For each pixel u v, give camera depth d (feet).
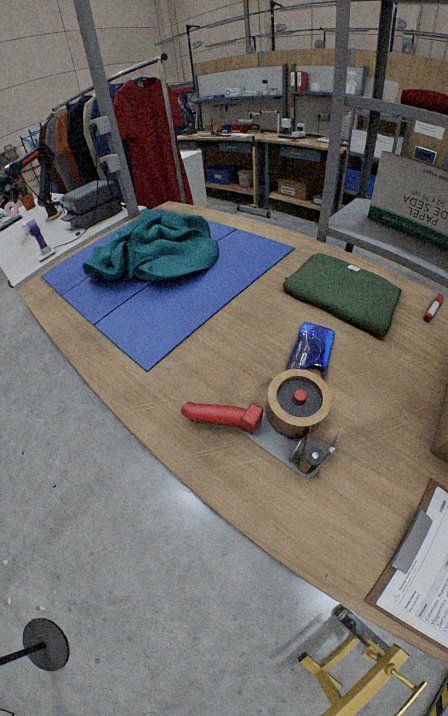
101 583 3.042
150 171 4.046
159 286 2.282
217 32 23.469
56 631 2.433
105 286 2.388
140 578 3.110
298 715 1.641
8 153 24.571
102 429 4.698
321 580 0.929
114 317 2.090
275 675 2.091
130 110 3.035
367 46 16.082
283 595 2.839
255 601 2.829
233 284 2.201
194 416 1.381
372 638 2.107
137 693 1.953
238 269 2.333
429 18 9.953
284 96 7.261
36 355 6.068
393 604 0.777
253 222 2.969
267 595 2.866
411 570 0.856
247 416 1.326
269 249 2.516
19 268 3.037
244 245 2.597
